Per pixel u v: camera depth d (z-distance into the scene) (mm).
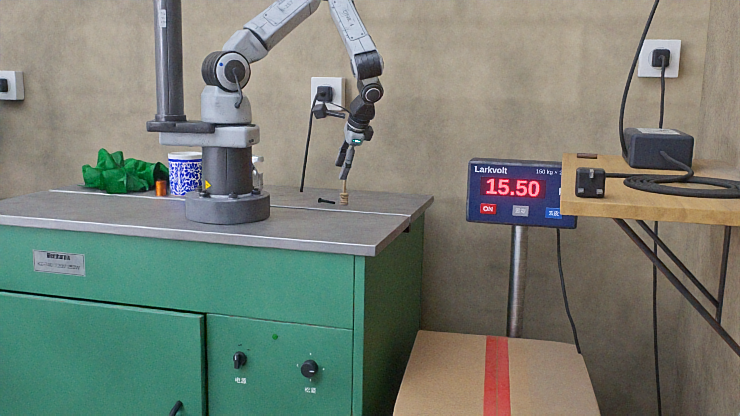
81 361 1437
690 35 1654
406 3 1812
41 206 1538
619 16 1687
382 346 1435
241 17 1934
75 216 1440
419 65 1829
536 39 1744
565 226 1554
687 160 1208
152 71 2030
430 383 1362
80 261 1419
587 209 886
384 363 1462
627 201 895
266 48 1444
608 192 964
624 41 1693
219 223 1390
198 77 1996
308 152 1947
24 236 1446
